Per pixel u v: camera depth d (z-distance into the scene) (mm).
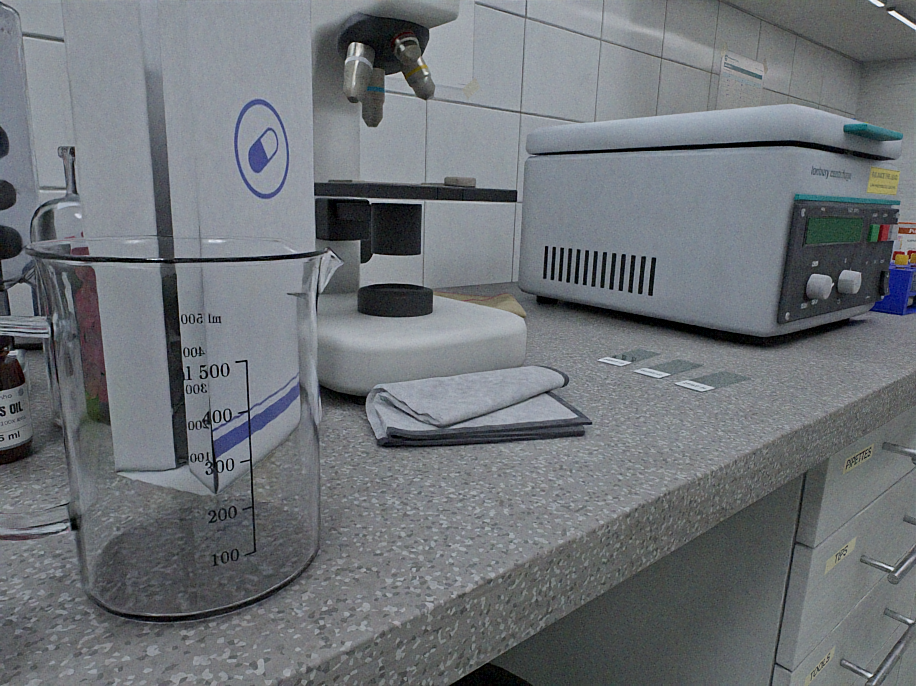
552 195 829
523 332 505
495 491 317
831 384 531
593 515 296
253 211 308
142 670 192
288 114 331
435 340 443
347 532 274
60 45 641
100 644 202
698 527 354
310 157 357
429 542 268
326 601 227
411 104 922
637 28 1215
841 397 495
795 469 434
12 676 188
